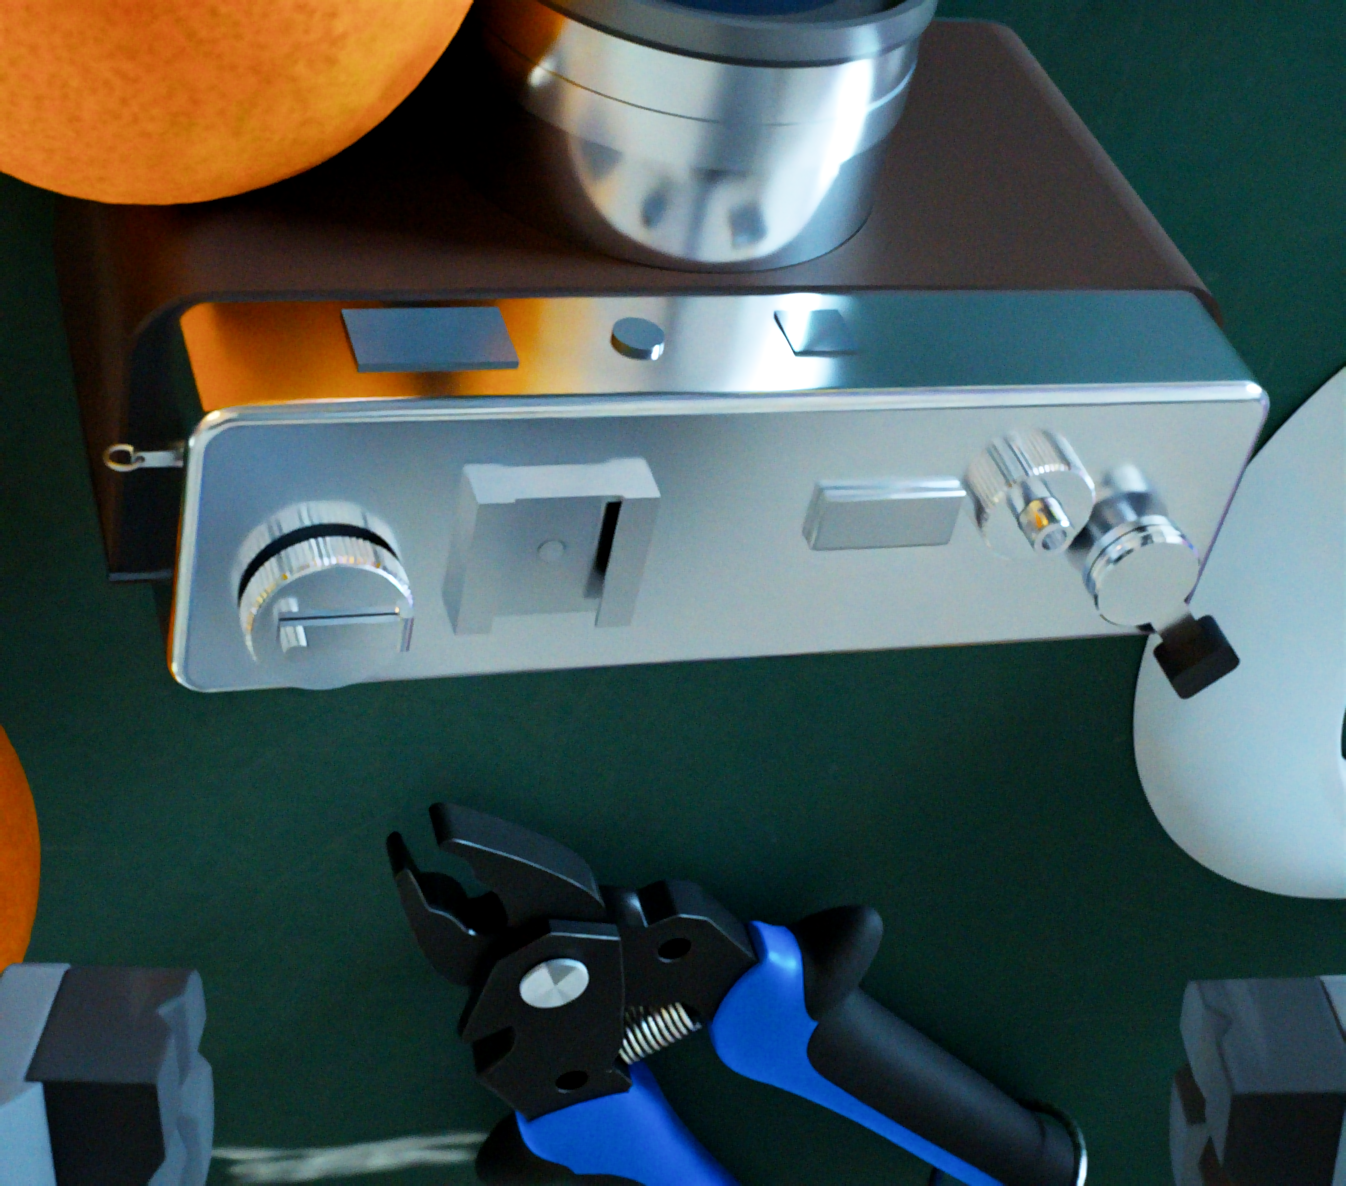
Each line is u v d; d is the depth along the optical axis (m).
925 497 0.291
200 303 0.270
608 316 0.283
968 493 0.296
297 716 0.411
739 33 0.270
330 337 0.269
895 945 0.503
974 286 0.302
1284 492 0.439
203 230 0.279
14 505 0.365
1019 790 0.481
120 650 0.390
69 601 0.381
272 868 0.434
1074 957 0.525
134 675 0.395
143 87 0.240
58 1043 0.175
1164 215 0.394
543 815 0.445
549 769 0.438
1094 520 0.305
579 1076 0.472
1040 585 0.310
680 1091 0.515
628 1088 0.475
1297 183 0.398
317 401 0.260
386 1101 0.488
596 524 0.281
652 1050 0.473
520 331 0.277
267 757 0.416
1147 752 0.482
